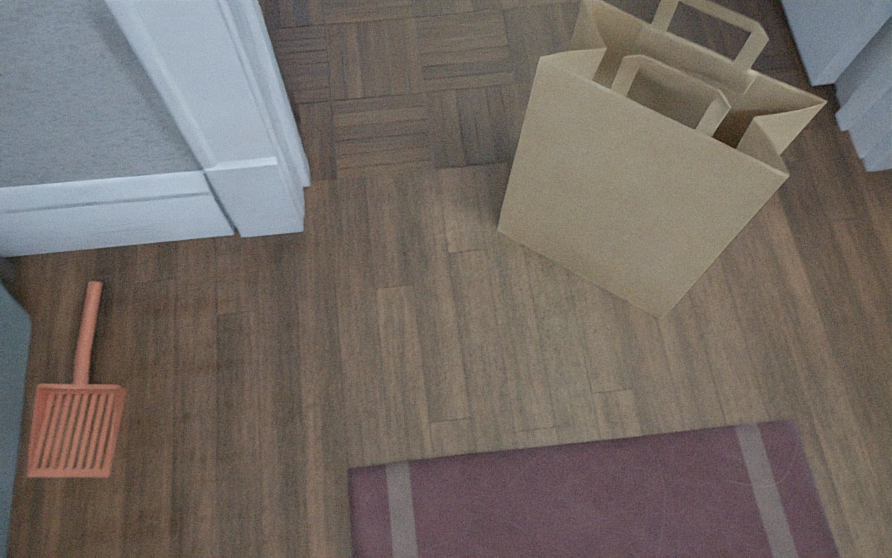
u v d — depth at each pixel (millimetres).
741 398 1021
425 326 1054
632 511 957
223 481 972
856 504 971
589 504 959
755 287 1083
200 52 735
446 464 975
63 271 1080
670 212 852
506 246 1103
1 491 927
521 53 1237
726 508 960
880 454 996
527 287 1079
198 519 954
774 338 1054
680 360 1040
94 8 691
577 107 799
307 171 1116
